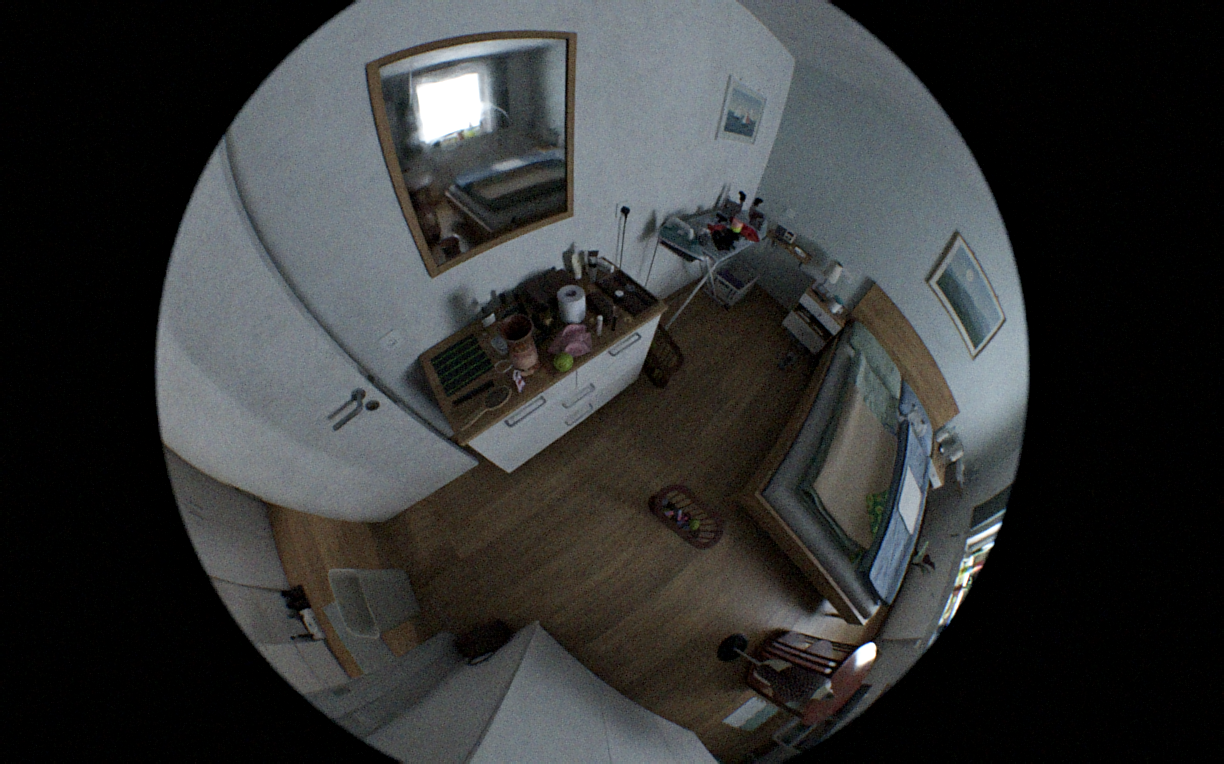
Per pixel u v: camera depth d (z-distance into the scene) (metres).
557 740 0.208
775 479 1.120
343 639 0.586
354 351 0.722
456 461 1.302
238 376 0.232
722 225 1.478
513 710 0.284
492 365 0.959
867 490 0.846
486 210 0.740
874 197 0.949
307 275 0.435
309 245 0.390
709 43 0.483
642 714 0.553
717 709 0.568
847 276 1.557
